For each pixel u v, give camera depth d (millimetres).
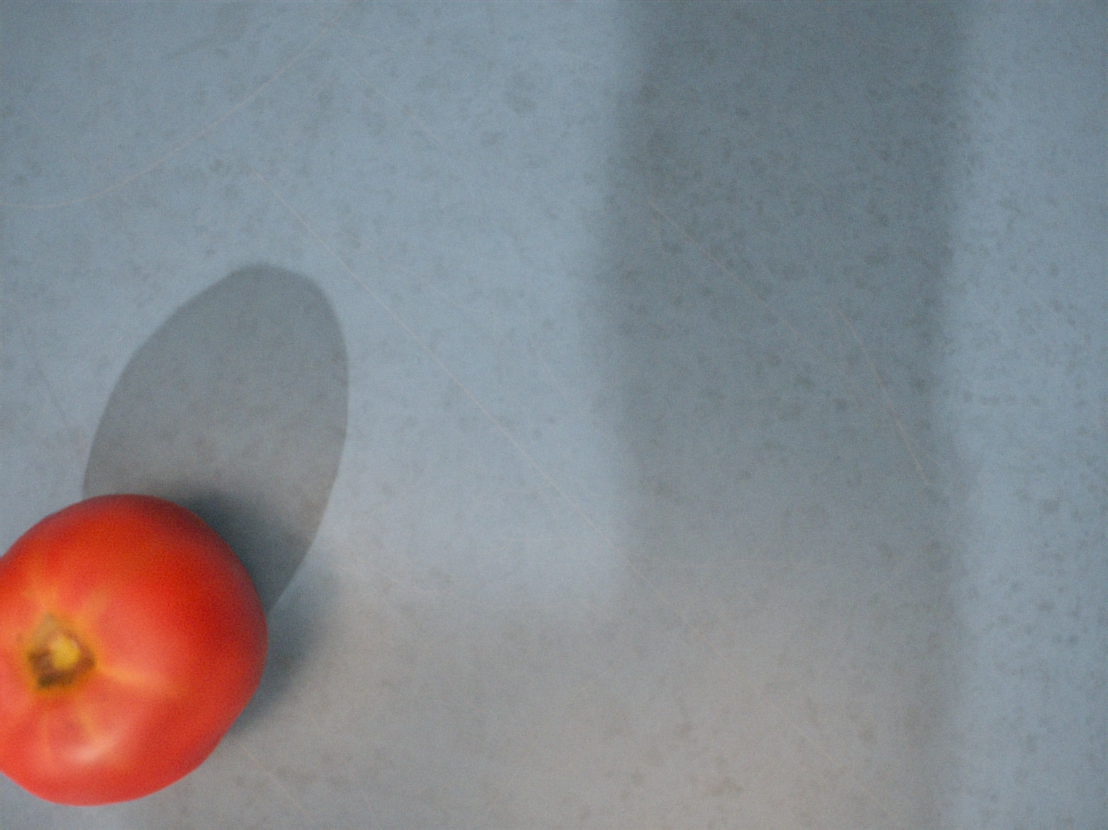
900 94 233
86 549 146
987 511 216
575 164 222
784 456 214
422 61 224
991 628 211
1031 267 228
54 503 199
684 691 203
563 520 207
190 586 150
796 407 216
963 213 229
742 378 216
